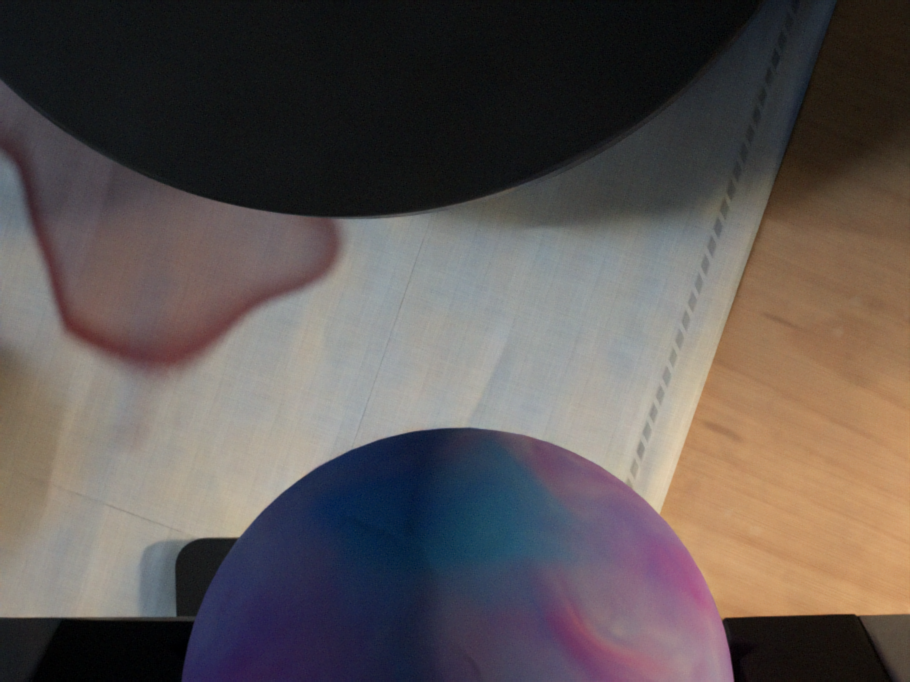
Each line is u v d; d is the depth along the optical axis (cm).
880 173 42.8
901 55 42.9
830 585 42.8
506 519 12.0
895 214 42.8
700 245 42.9
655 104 38.6
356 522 12.1
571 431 43.0
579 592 11.8
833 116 42.9
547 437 43.1
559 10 38.8
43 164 43.8
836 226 42.9
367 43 39.0
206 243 43.6
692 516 42.9
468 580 11.7
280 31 39.1
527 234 43.2
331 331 43.4
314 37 39.0
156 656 13.2
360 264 43.4
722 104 43.0
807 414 42.8
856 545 42.7
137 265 43.7
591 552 12.1
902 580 42.7
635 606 12.0
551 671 11.6
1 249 43.8
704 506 42.9
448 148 38.8
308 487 12.7
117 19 39.2
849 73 42.9
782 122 42.9
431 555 11.8
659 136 43.0
